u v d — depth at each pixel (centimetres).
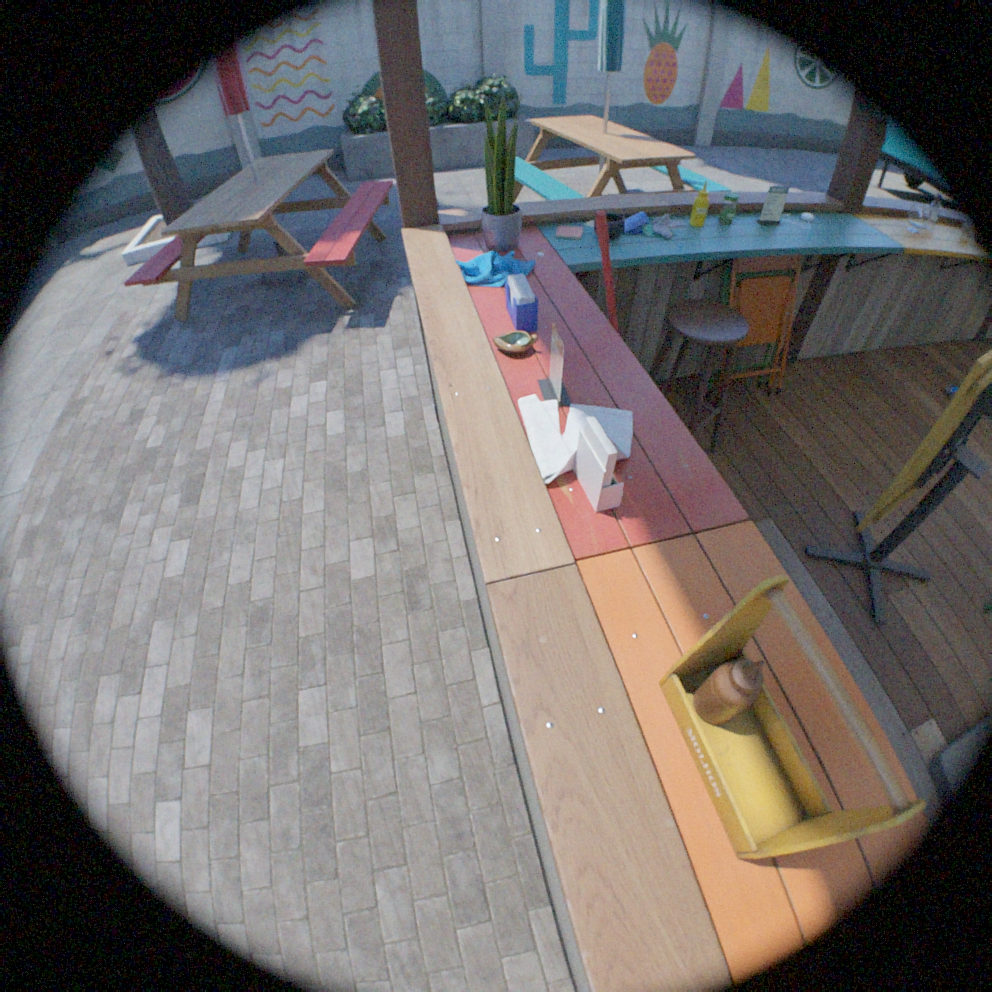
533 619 71.6
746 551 84.7
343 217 331.5
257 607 181.7
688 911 47.4
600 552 85.2
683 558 84.0
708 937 45.3
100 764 139.9
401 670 165.7
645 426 106.5
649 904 48.2
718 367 272.8
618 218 174.2
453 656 168.9
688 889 49.0
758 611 53.6
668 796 59.9
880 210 209.0
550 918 118.4
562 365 102.8
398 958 111.1
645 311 230.3
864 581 184.4
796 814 56.7
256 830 131.6
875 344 290.1
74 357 309.8
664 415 108.8
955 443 132.6
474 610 180.4
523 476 90.5
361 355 292.4
